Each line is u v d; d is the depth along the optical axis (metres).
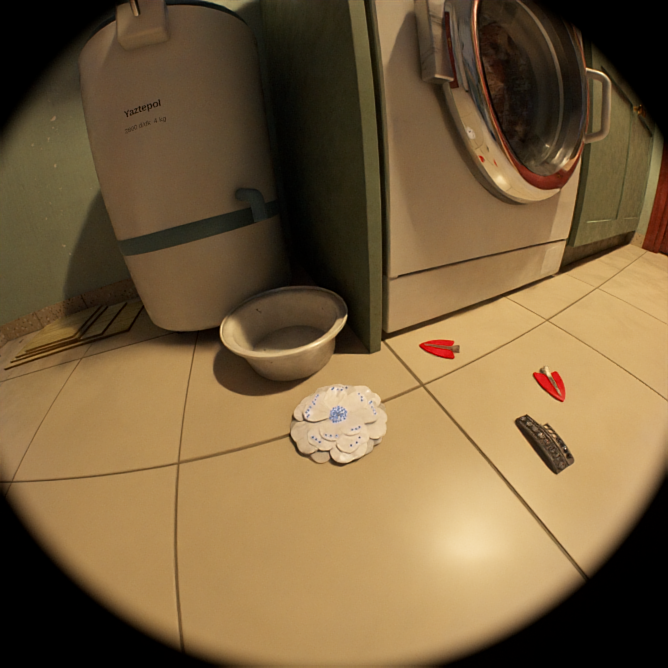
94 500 0.179
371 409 0.278
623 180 0.499
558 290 0.489
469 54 0.182
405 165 0.275
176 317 0.414
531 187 0.302
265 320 0.449
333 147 0.305
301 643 0.093
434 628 0.092
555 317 0.401
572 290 0.481
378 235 0.293
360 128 0.227
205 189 0.333
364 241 0.302
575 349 0.317
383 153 0.268
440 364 0.347
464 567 0.129
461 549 0.143
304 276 0.695
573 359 0.300
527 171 0.290
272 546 0.165
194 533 0.170
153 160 0.280
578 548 0.105
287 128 0.506
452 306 0.428
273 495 0.210
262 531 0.177
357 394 0.298
